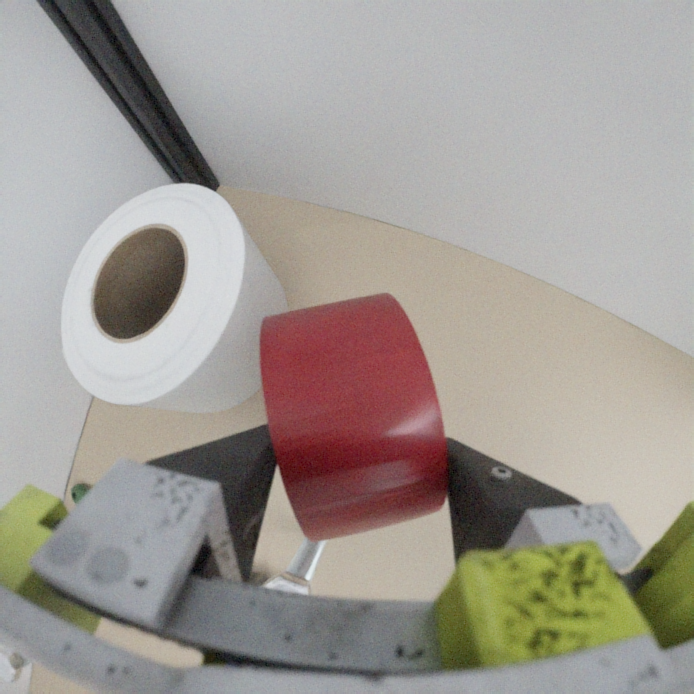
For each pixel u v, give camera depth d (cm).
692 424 21.7
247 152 25.0
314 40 13.0
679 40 5.9
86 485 24.9
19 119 11.8
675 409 22.4
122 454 25.5
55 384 22.0
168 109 20.3
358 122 18.3
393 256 28.0
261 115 20.0
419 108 15.6
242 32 13.1
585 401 23.7
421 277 27.4
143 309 23.4
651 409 22.7
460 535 8.0
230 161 27.0
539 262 24.3
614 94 9.4
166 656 20.2
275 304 23.3
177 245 20.7
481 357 25.4
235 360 19.2
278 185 28.8
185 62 15.9
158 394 15.7
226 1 11.2
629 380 23.6
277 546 22.9
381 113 17.0
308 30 12.4
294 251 28.8
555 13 7.6
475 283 26.9
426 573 21.5
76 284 18.0
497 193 19.6
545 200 17.9
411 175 21.6
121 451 25.5
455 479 9.5
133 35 13.7
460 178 19.8
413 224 27.4
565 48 8.7
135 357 16.2
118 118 18.7
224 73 16.5
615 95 9.4
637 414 22.8
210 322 16.3
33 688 18.4
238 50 14.5
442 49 11.4
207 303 16.6
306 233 29.2
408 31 11.1
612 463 22.1
